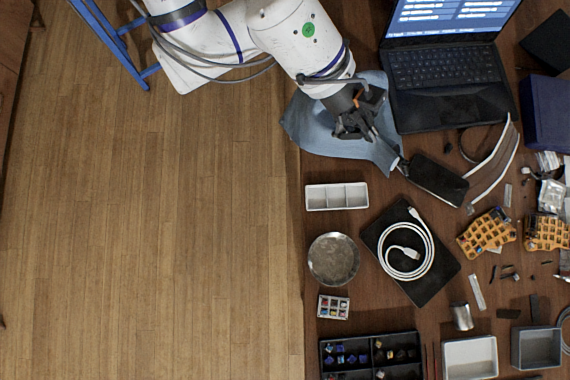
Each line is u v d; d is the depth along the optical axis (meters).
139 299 1.351
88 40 1.597
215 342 1.320
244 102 1.530
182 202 1.435
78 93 1.537
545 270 0.657
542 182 0.682
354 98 0.514
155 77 1.554
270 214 1.427
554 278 0.653
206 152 1.481
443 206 0.685
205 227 1.414
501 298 0.646
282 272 1.378
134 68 1.359
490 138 0.716
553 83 0.701
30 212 1.421
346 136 0.573
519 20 0.783
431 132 0.718
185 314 1.341
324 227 0.675
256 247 1.399
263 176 1.460
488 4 0.647
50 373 1.283
